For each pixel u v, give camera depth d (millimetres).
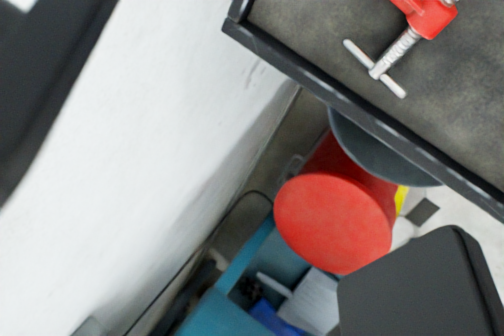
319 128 1580
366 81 383
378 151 1074
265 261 1553
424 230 1582
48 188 440
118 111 467
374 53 368
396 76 369
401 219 1604
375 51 367
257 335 1160
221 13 543
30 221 450
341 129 1035
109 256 781
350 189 1118
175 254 1438
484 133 358
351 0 357
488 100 345
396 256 99
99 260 744
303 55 398
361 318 98
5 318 549
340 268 1250
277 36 401
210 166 1054
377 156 1061
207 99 709
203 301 1171
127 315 1362
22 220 434
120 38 385
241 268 1277
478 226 1480
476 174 378
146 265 1128
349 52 377
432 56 349
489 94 343
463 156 375
